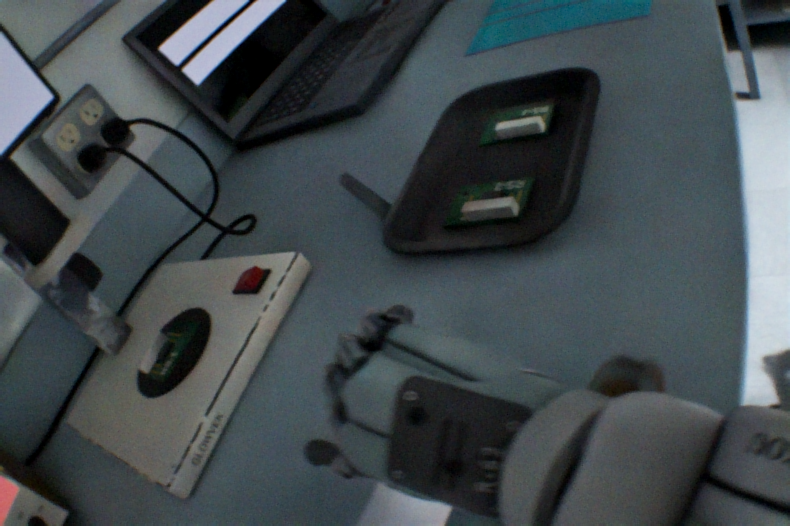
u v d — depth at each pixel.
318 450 0.198
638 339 0.265
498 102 0.479
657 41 0.431
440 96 0.561
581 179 0.339
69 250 0.352
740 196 0.283
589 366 0.271
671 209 0.307
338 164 0.574
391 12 0.806
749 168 1.370
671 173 0.325
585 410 0.123
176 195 0.562
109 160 0.606
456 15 0.712
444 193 0.435
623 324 0.276
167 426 0.386
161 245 0.698
